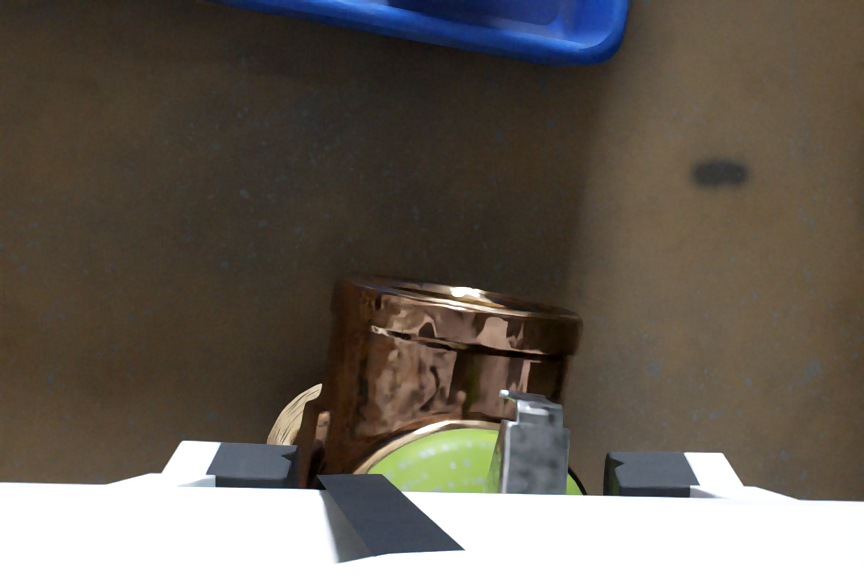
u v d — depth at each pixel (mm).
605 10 244
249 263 247
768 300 274
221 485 182
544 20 254
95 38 237
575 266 263
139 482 177
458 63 254
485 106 256
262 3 227
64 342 240
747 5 268
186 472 182
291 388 251
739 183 271
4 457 239
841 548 134
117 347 243
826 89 274
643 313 268
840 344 279
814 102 273
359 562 91
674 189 267
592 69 261
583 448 267
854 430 282
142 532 134
